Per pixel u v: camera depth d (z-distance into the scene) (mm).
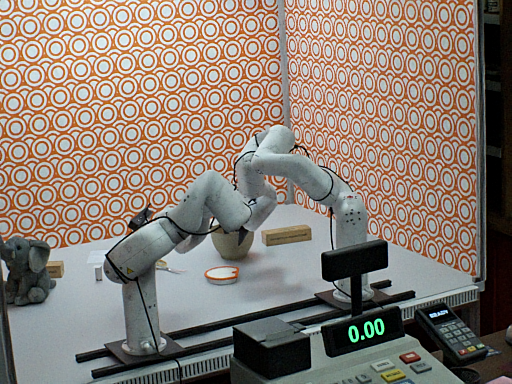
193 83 4287
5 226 4032
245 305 3444
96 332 3283
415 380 1953
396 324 2069
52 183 4089
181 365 3018
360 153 4074
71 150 4100
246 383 1980
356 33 3960
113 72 4119
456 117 3524
